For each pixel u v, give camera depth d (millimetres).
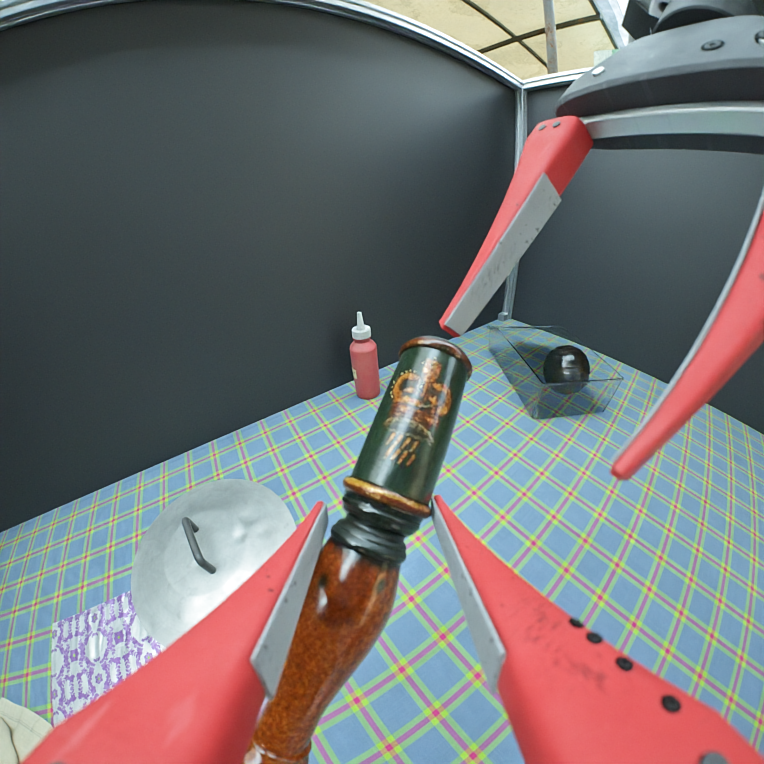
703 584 182
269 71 290
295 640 73
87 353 320
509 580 53
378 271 602
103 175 237
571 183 605
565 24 976
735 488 270
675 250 446
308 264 503
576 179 587
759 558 160
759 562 156
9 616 139
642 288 558
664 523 278
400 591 285
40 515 314
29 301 231
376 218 539
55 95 134
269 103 321
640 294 568
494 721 145
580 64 1435
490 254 99
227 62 250
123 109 207
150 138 252
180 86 235
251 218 403
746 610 121
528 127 616
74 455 347
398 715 164
